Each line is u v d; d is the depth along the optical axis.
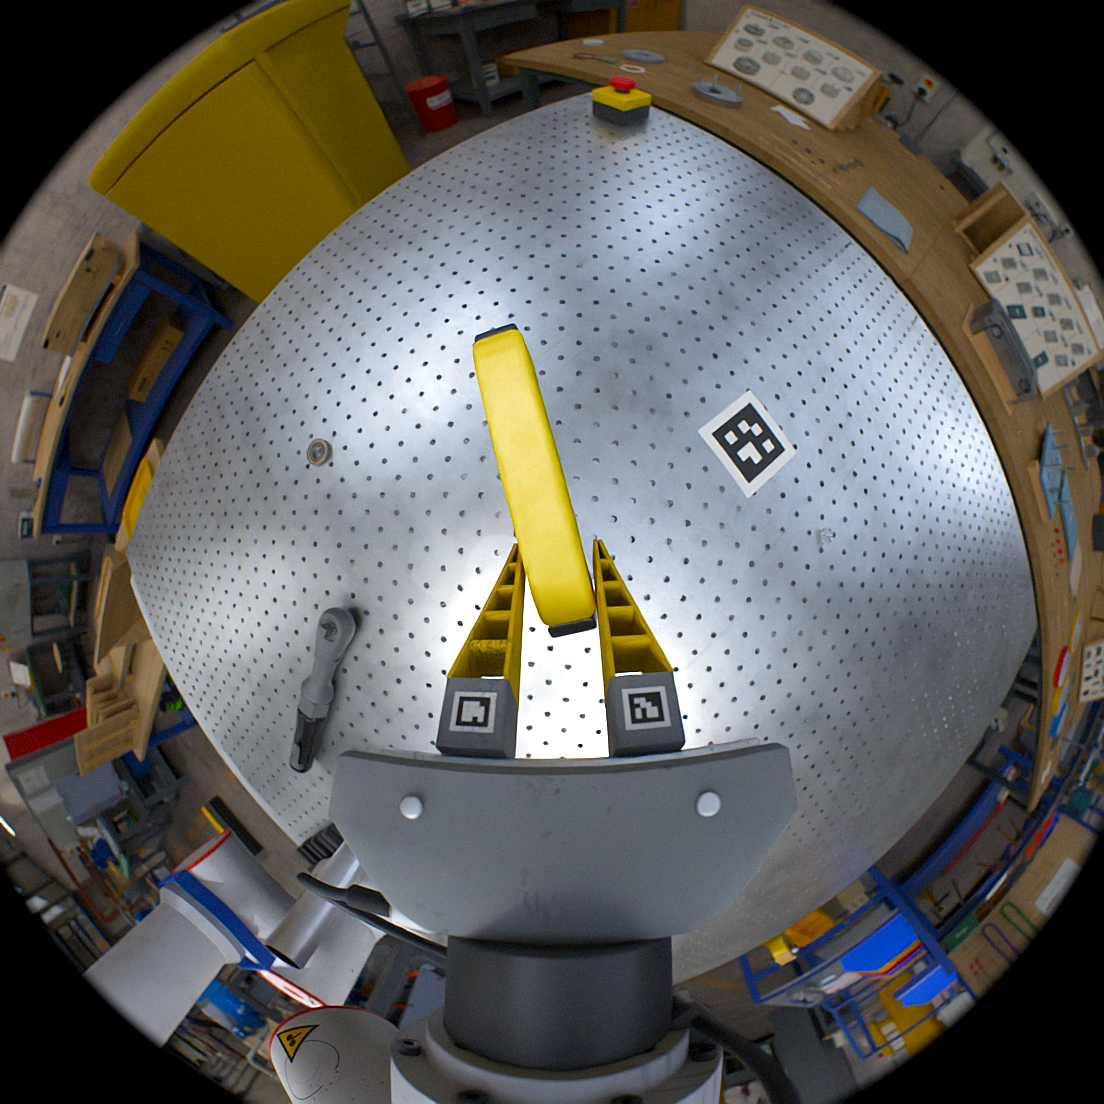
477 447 0.337
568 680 0.340
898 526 0.300
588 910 0.051
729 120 0.343
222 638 0.380
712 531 0.322
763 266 0.298
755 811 0.061
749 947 0.338
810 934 0.703
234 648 0.378
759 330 0.306
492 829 0.066
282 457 0.357
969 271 0.291
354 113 0.486
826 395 0.302
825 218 0.278
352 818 0.066
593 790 0.071
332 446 0.350
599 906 0.051
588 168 0.308
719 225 0.299
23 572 0.774
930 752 0.299
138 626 0.684
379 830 0.064
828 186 0.332
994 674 0.279
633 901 0.051
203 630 0.384
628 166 0.302
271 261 0.886
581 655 0.338
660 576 0.329
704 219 0.301
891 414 0.293
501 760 0.091
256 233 0.702
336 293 0.343
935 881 1.053
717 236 0.301
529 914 0.051
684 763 0.074
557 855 0.061
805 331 0.300
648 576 0.329
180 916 0.102
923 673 0.301
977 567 0.283
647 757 0.089
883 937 0.293
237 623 0.375
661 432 0.322
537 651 0.341
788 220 0.287
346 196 0.680
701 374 0.315
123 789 0.996
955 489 0.284
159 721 1.524
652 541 0.328
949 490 0.286
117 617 0.556
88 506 1.385
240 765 0.393
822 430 0.305
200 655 0.388
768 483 0.315
